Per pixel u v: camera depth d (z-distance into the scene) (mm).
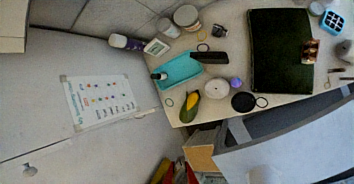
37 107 150
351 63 163
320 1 166
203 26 373
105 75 320
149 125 985
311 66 230
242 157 488
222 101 399
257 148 450
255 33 284
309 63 218
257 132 884
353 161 221
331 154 286
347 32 158
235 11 314
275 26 253
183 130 1397
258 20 270
